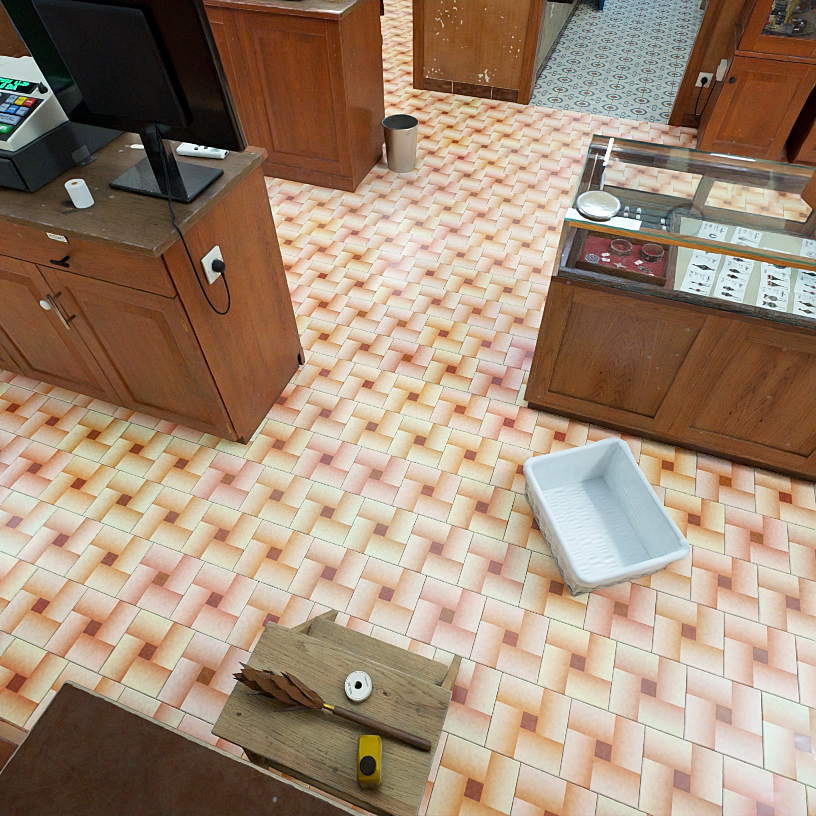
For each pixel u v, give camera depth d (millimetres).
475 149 3635
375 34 3021
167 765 743
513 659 1630
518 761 1471
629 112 3981
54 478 2037
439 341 2486
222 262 1611
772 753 1478
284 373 2246
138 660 1632
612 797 1418
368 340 2492
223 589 1767
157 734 766
